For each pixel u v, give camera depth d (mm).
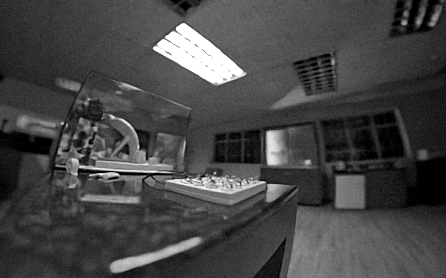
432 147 1321
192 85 2339
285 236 283
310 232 1197
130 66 1770
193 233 115
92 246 62
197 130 5247
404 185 1277
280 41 1300
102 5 774
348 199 1723
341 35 1054
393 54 1065
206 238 107
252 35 1257
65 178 239
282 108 3162
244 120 4126
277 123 3486
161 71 1929
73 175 290
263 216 190
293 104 2903
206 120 4352
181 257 78
